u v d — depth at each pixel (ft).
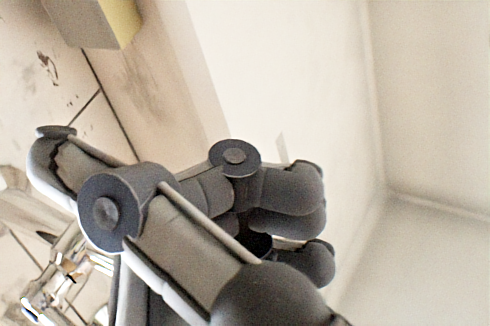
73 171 0.380
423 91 1.892
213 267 0.313
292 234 0.477
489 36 1.611
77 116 1.560
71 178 0.379
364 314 2.055
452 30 1.670
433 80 1.836
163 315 0.350
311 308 0.285
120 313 0.366
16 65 1.363
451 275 2.029
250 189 0.444
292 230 0.475
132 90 1.520
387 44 1.849
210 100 1.290
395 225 2.255
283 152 1.580
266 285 0.292
